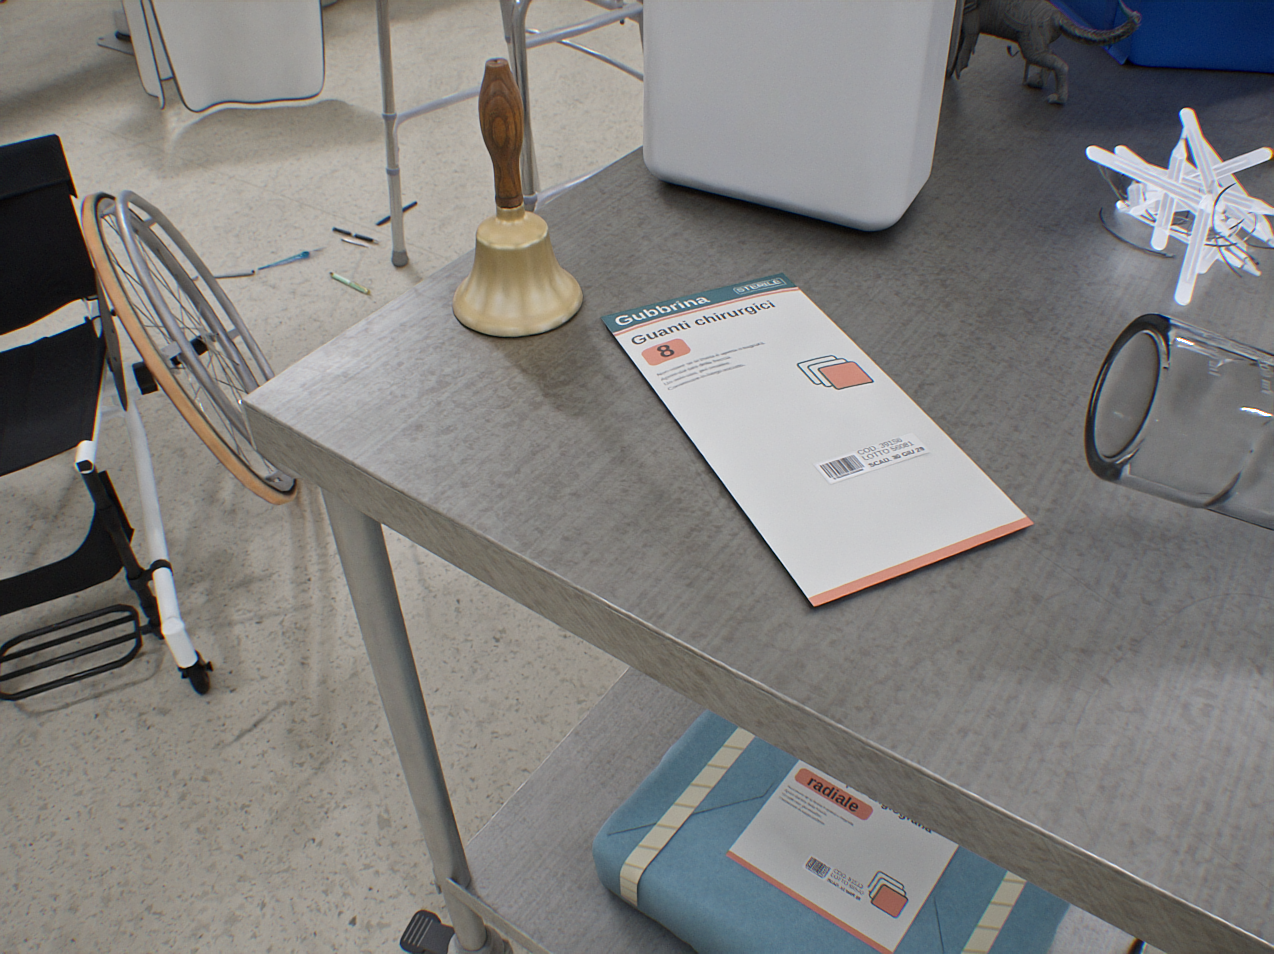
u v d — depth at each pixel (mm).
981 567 497
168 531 1795
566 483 545
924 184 794
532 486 544
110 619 1643
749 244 725
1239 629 463
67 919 1256
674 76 717
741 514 527
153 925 1256
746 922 880
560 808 1065
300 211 2665
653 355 618
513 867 1015
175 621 1418
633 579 495
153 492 1625
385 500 560
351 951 1239
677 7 684
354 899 1293
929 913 881
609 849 940
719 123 723
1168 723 426
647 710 1156
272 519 1816
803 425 566
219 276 2424
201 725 1492
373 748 1467
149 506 1593
